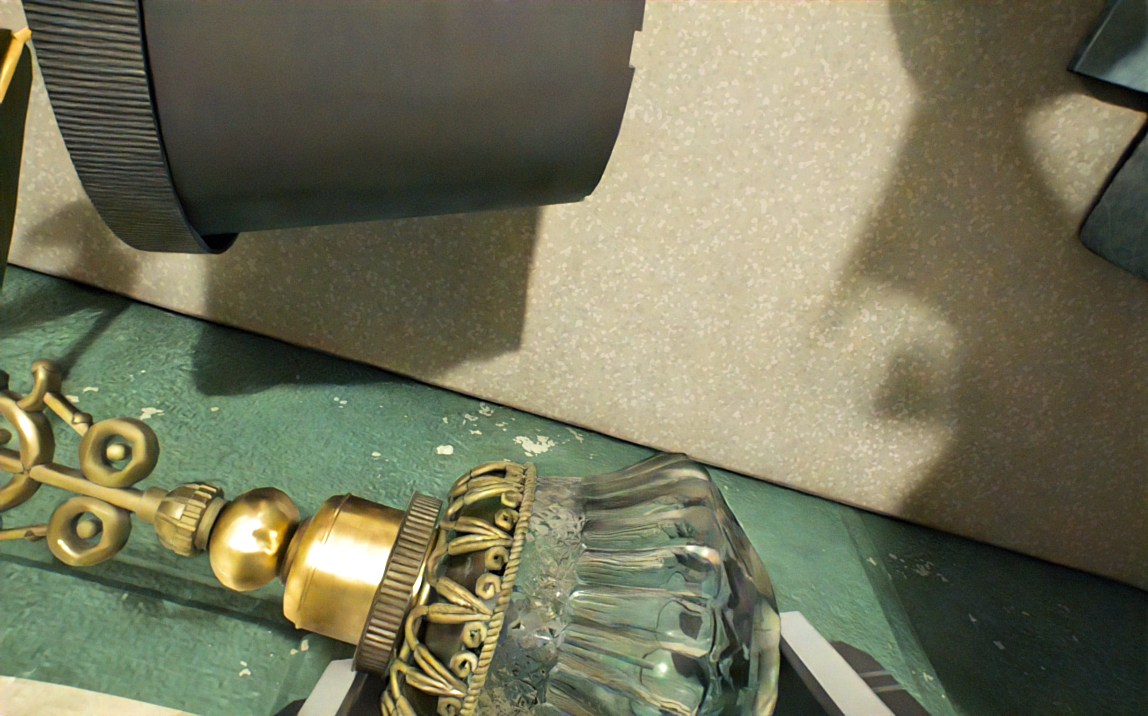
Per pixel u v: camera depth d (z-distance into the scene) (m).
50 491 0.228
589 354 0.328
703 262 0.308
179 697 0.186
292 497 0.257
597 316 0.320
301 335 0.330
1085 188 0.289
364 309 0.323
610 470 0.327
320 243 0.312
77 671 0.184
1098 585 0.366
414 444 0.302
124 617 0.200
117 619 0.199
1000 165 0.287
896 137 0.284
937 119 0.281
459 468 0.297
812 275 0.308
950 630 0.301
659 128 0.286
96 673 0.185
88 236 0.315
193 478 0.251
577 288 0.315
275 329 0.329
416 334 0.327
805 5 0.267
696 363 0.327
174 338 0.317
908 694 0.094
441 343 0.329
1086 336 0.314
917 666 0.276
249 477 0.259
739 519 0.324
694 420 0.339
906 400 0.331
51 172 0.304
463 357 0.331
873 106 0.280
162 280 0.322
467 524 0.099
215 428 0.275
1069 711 0.281
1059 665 0.302
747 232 0.302
